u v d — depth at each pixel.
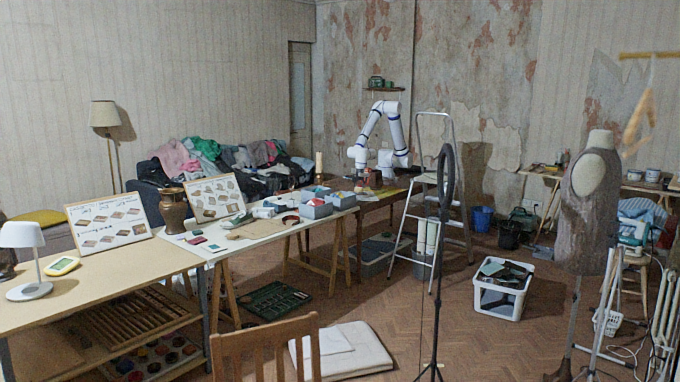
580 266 2.005
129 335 2.369
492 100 5.352
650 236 2.573
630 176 4.278
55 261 2.375
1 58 4.054
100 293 2.132
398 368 2.750
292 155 7.262
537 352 2.918
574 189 1.982
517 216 5.150
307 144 7.485
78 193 4.748
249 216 3.138
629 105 4.449
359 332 2.989
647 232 2.431
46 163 4.471
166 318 2.536
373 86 6.267
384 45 6.147
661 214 2.986
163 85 5.267
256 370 1.614
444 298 3.618
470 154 5.669
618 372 2.725
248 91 6.224
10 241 1.975
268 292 3.675
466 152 5.700
